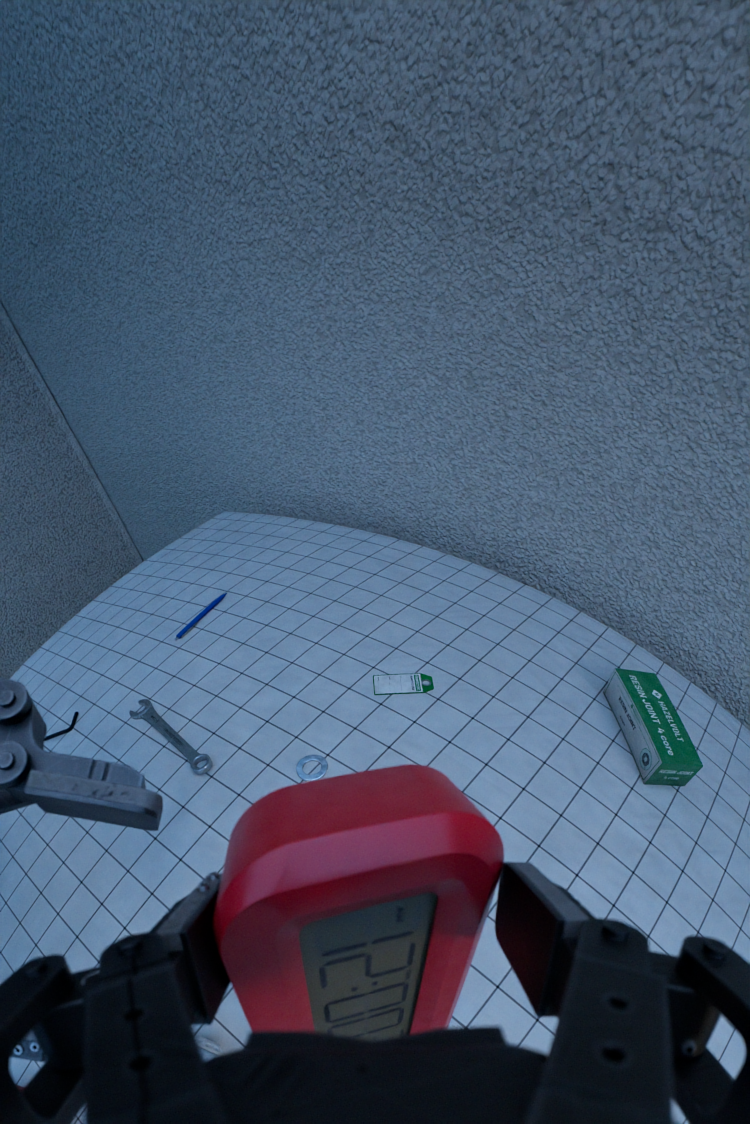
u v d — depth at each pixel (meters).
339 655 0.515
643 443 0.167
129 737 0.542
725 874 0.396
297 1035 0.052
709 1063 0.061
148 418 0.416
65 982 0.069
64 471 0.579
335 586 0.547
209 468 0.577
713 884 0.397
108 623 0.618
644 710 0.391
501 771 0.454
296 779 0.488
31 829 0.544
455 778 0.461
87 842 0.520
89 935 0.495
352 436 0.390
